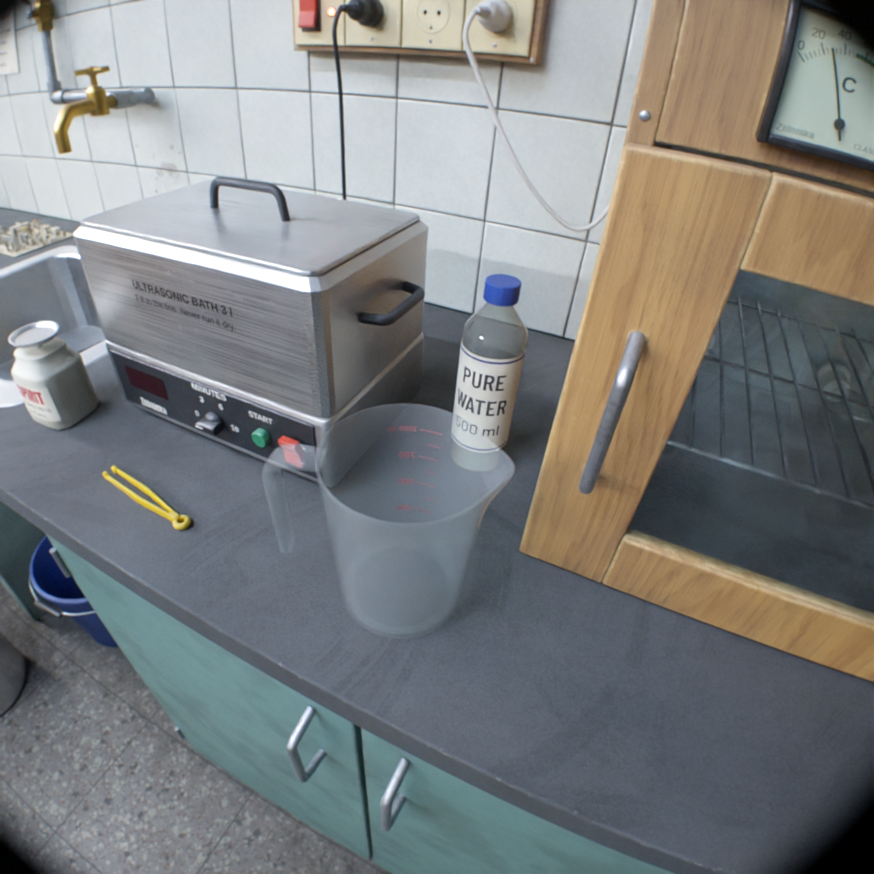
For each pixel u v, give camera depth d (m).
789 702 0.351
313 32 0.655
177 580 0.415
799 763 0.314
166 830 0.912
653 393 0.317
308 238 0.425
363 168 0.777
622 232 0.274
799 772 0.309
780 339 0.629
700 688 0.362
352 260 0.405
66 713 1.070
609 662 0.379
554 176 0.664
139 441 0.549
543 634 0.396
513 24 0.552
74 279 1.016
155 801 0.952
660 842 0.281
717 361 0.493
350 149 0.768
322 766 0.570
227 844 0.906
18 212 1.237
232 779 1.005
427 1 0.575
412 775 0.442
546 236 0.714
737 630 0.391
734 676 0.369
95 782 0.964
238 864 0.880
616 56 0.555
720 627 0.397
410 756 0.413
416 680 0.362
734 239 0.250
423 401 0.635
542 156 0.657
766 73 0.216
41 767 0.967
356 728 0.443
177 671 0.628
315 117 0.762
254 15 0.706
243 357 0.440
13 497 0.474
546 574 0.441
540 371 0.706
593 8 0.535
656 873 0.351
